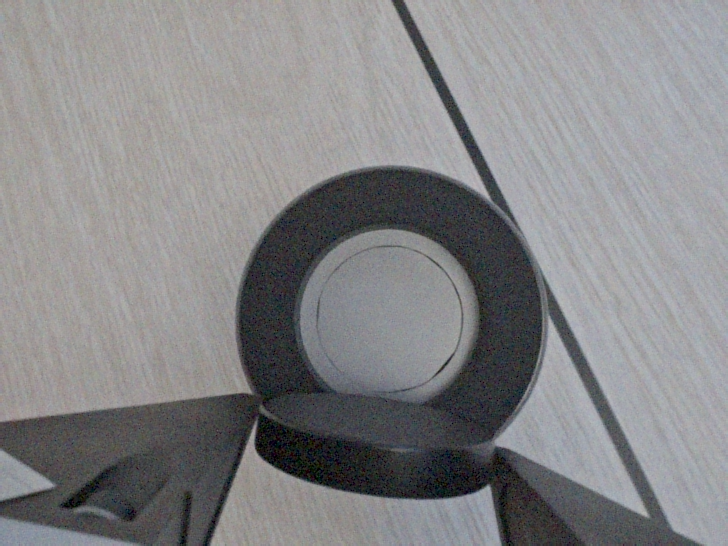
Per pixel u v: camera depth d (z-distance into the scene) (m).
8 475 0.052
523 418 0.164
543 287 0.128
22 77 0.208
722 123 0.181
